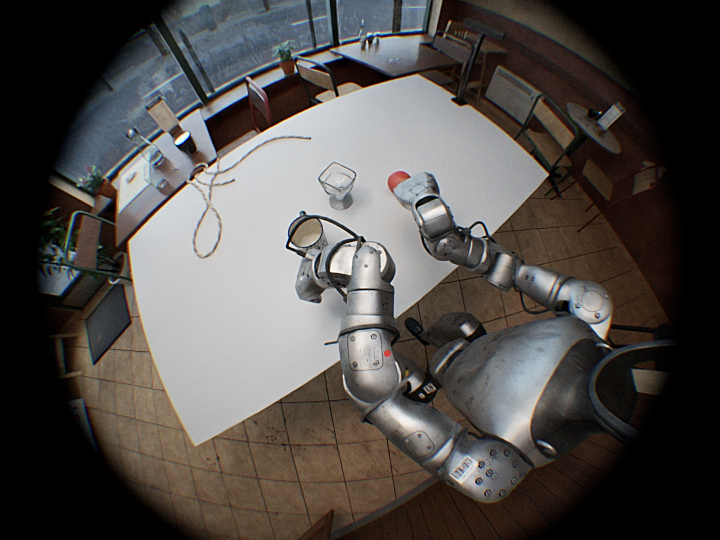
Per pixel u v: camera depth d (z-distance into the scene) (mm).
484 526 455
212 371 475
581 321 199
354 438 1065
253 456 994
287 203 624
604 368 115
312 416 1108
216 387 462
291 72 1179
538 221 1503
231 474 932
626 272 1354
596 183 1126
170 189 721
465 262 354
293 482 945
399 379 217
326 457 1019
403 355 1224
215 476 910
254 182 654
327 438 1063
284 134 725
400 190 403
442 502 699
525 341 244
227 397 455
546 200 1577
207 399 448
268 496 894
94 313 1232
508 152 709
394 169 660
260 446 1023
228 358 489
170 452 931
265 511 849
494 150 707
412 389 539
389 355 224
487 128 752
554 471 473
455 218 607
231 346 499
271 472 962
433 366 524
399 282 552
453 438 174
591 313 197
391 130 721
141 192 733
